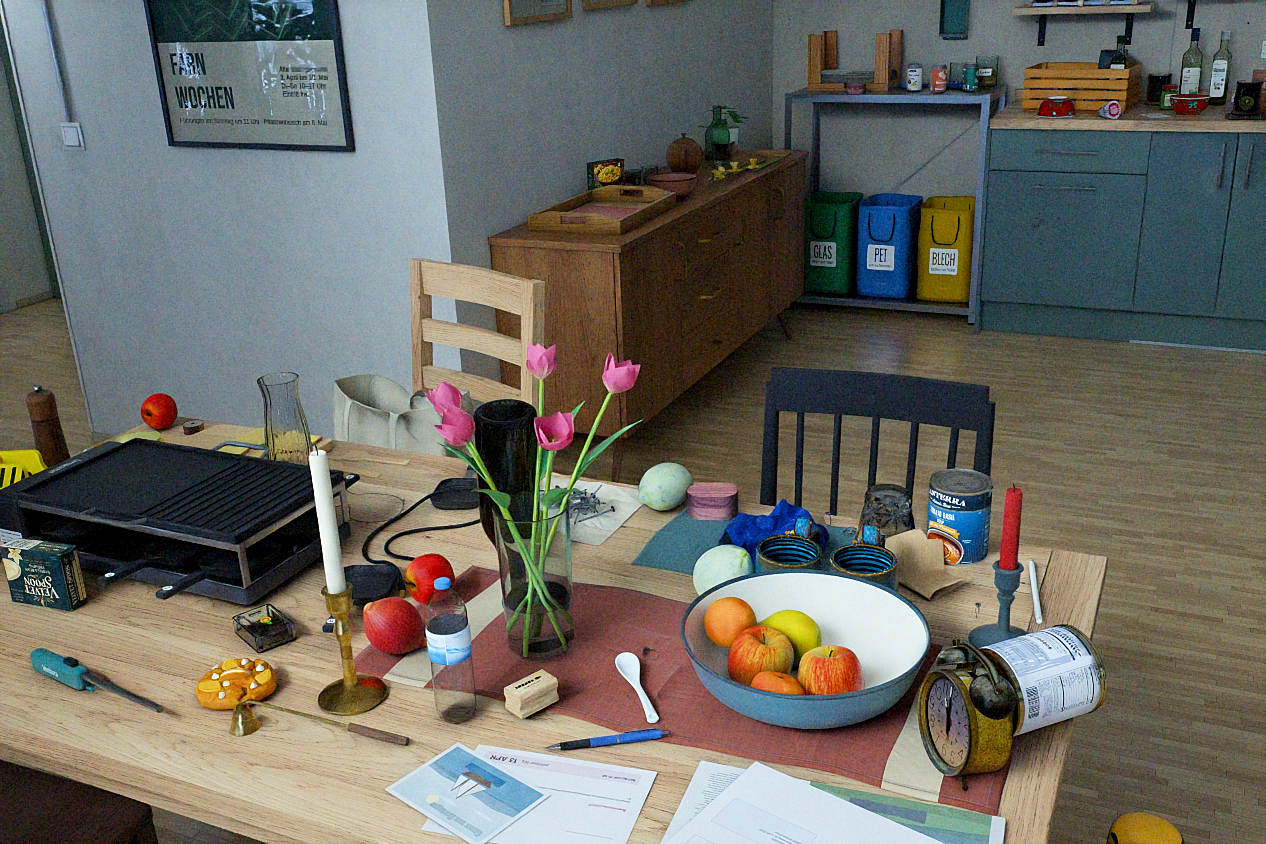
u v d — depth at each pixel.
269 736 1.405
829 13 5.582
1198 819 2.296
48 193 4.100
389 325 3.671
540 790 1.289
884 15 5.482
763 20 5.591
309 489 1.788
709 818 1.228
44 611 1.709
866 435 4.180
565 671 1.506
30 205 6.330
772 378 2.141
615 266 3.511
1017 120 4.809
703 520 1.894
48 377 5.189
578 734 1.384
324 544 1.390
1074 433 4.118
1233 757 2.465
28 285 6.375
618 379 1.424
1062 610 1.595
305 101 3.503
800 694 1.350
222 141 3.685
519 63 3.703
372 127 3.451
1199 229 4.701
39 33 3.868
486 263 3.668
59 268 4.204
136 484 1.833
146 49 3.704
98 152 3.937
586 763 1.331
